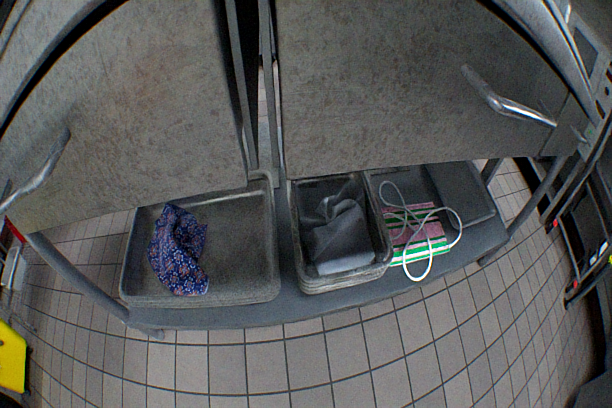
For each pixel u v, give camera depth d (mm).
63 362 540
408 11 86
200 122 118
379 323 761
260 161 835
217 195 690
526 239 858
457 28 89
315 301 577
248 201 697
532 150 179
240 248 615
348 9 87
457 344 666
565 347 391
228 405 621
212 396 633
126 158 121
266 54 110
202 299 477
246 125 140
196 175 145
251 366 699
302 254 551
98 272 846
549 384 355
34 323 570
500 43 88
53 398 400
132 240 567
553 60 66
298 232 564
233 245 620
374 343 724
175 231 593
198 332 753
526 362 503
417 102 127
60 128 84
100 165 117
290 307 570
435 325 726
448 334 696
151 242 615
